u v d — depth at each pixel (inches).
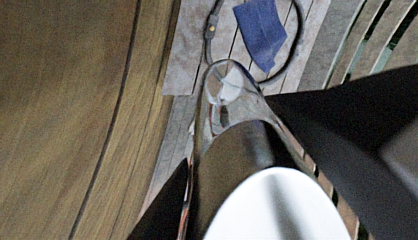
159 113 17.37
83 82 3.73
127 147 8.96
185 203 20.50
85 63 3.59
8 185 3.26
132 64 6.00
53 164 3.97
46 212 4.56
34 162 3.49
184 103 36.36
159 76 11.73
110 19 3.95
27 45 2.52
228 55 10.69
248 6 9.94
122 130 7.23
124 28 4.70
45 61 2.81
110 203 9.78
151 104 11.64
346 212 33.81
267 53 11.02
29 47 2.55
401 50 29.13
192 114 38.03
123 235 20.54
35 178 3.70
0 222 3.51
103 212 9.13
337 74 37.57
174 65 9.35
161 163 38.08
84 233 7.68
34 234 4.54
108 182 8.02
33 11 2.46
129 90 6.48
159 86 12.84
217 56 10.35
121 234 18.62
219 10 9.16
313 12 12.75
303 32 12.09
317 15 13.02
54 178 4.22
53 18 2.70
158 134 22.70
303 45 13.36
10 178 3.22
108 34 4.03
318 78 42.25
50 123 3.38
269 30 11.17
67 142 4.06
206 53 9.35
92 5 3.31
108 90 4.86
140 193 23.45
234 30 10.33
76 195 5.57
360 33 35.05
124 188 11.94
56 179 4.31
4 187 3.22
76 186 5.33
